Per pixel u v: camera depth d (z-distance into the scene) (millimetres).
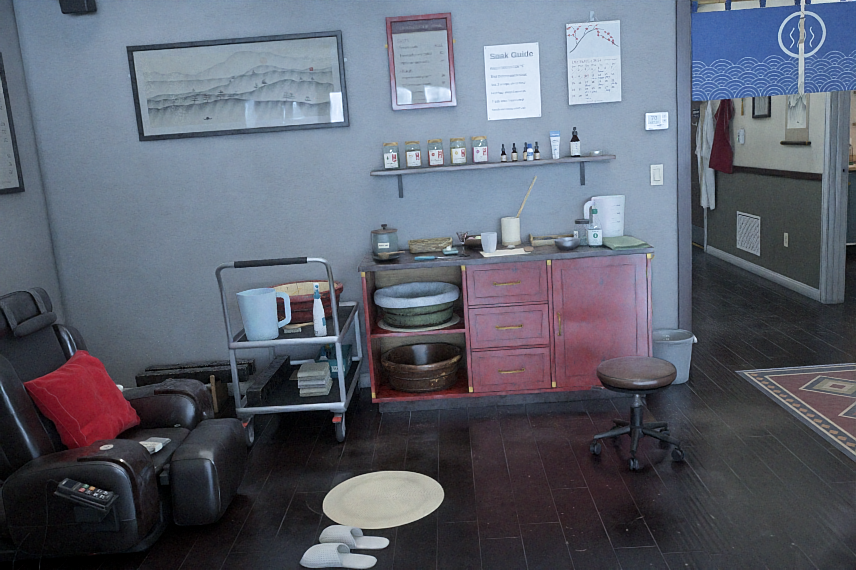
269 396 3914
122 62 4212
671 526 2732
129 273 4438
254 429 3976
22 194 4131
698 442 3428
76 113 4269
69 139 4297
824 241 5665
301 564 2644
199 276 4435
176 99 4238
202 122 4259
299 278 4428
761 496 2902
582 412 3889
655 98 4203
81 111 4266
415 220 4353
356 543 2751
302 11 4146
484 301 3930
